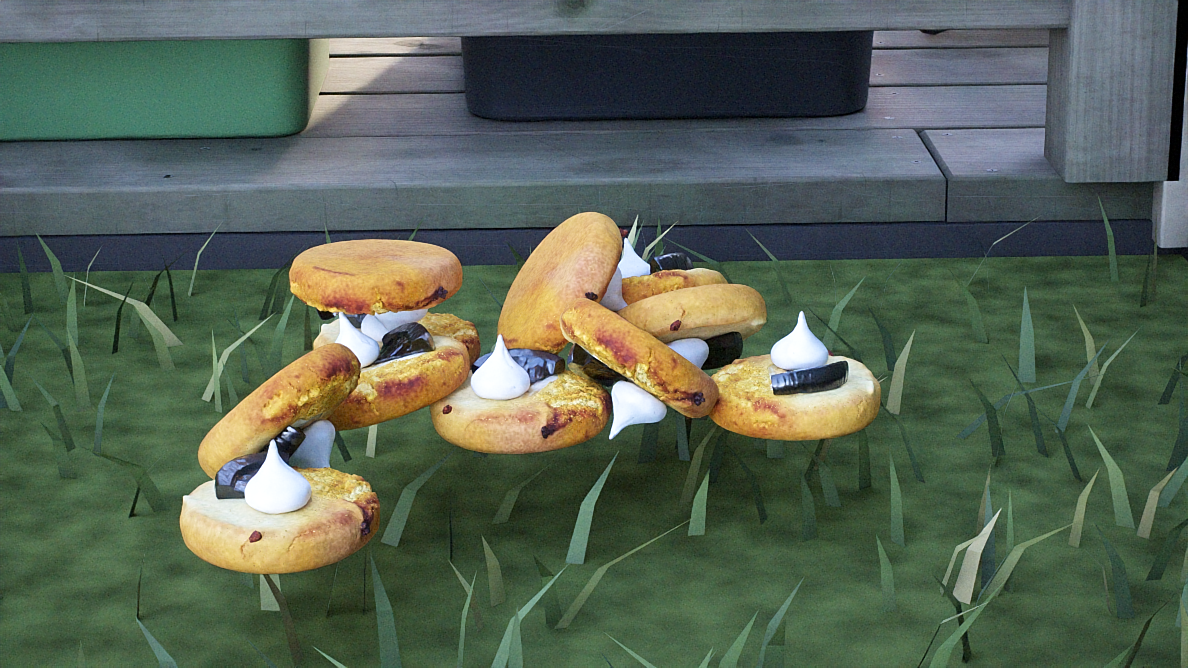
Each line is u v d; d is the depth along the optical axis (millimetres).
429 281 1097
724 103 1642
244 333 1282
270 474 954
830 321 1342
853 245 1513
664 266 1160
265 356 1291
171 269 1507
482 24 1460
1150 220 1516
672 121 1644
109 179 1513
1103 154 1479
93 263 1505
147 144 1596
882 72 1780
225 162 1550
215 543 945
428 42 1897
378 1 1454
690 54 1630
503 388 1068
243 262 1507
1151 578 1059
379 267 1100
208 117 1602
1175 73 1465
